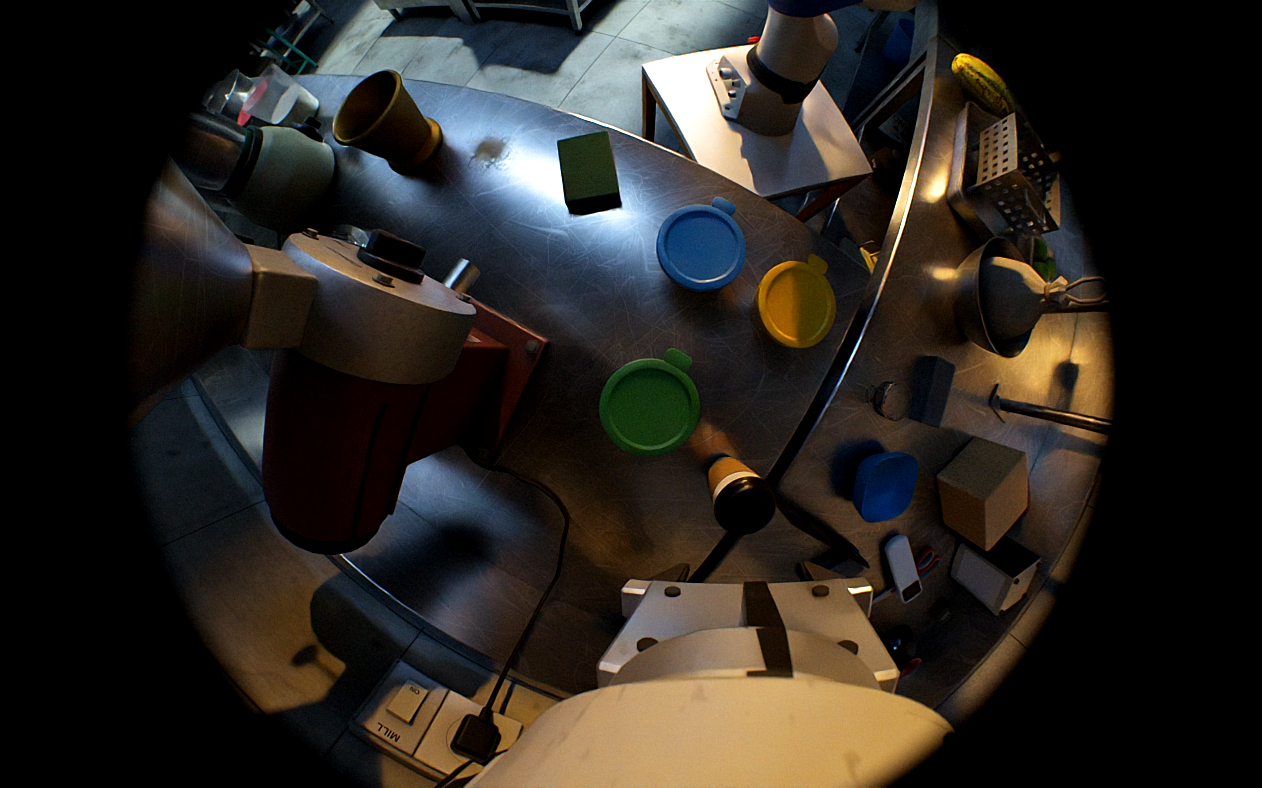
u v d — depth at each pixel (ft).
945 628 1.130
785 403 1.212
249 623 0.474
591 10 3.505
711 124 1.567
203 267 0.177
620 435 0.966
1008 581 0.734
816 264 0.954
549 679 0.924
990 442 1.000
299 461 0.480
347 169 1.272
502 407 1.260
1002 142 0.686
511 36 3.660
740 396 1.226
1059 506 0.771
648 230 1.195
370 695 0.521
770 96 1.248
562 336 1.260
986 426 1.114
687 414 0.947
